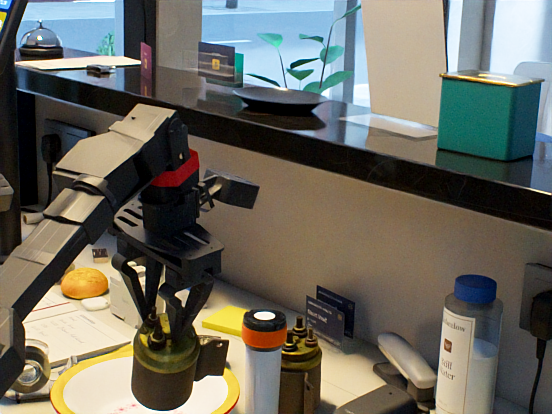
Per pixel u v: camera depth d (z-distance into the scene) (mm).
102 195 839
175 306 934
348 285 1433
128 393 1208
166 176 913
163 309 1449
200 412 1167
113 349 1355
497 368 1261
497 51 4847
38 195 2054
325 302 1420
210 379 1196
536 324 1149
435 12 1221
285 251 1521
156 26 3508
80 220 815
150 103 1458
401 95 1319
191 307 964
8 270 792
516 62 4779
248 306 1538
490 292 1143
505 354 1248
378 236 1375
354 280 1422
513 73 4593
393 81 1321
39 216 1921
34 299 780
